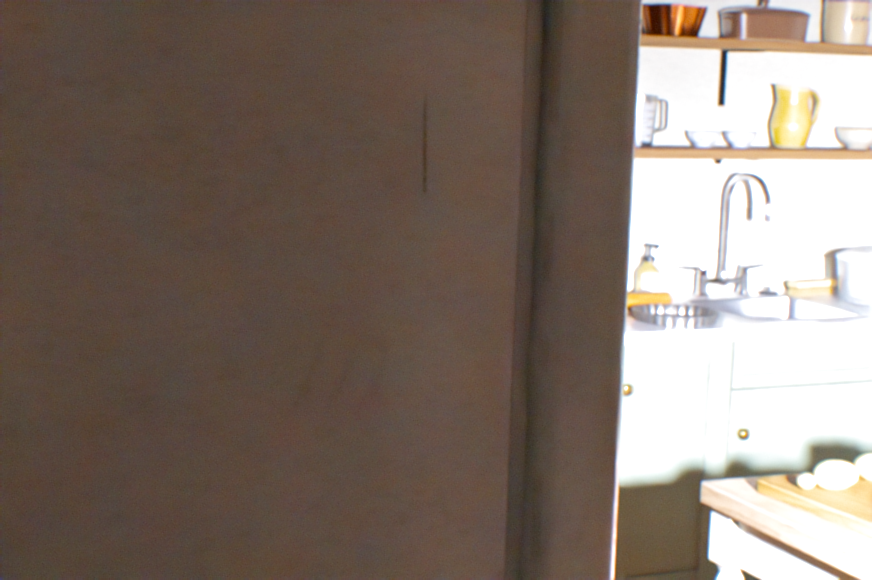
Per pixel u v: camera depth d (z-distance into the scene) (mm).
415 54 701
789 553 2846
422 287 718
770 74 4822
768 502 2911
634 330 4077
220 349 684
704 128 4754
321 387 705
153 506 681
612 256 756
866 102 4982
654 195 4710
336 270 700
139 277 665
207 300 678
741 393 4237
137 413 673
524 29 721
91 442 666
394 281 712
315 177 690
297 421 703
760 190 4860
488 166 723
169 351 675
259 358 691
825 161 4951
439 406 730
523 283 752
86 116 646
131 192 658
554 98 736
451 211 719
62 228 649
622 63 744
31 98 636
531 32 735
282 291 691
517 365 757
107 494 672
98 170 651
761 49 4499
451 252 722
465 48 710
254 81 673
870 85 4979
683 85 4703
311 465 709
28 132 638
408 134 705
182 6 656
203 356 681
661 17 4445
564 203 742
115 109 651
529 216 749
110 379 666
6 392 649
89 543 672
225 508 695
